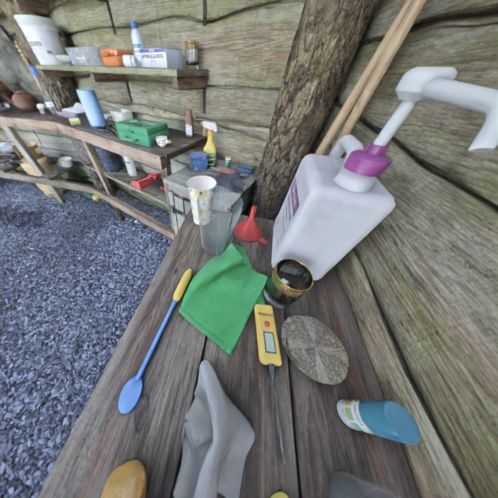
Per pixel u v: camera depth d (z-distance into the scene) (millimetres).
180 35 857
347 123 423
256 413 251
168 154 864
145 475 193
